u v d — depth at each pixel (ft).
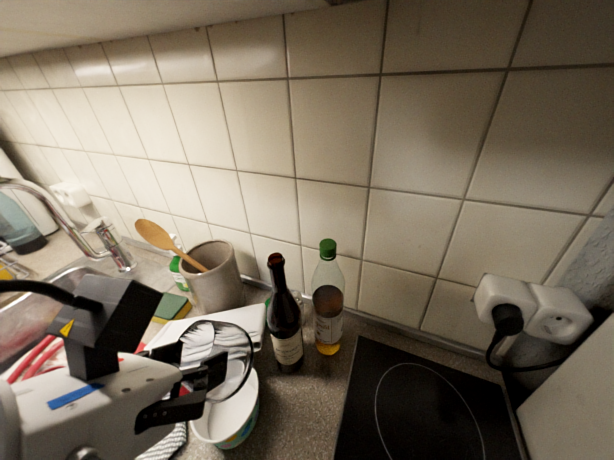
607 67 0.735
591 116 0.801
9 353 2.069
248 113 1.313
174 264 1.957
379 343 1.618
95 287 0.589
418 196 1.170
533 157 0.917
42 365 2.046
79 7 0.810
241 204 1.704
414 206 1.203
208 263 1.897
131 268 2.363
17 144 2.673
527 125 0.877
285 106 1.209
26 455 0.380
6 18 0.899
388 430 1.222
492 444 1.162
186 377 0.687
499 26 0.782
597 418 0.857
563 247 1.030
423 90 0.949
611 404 0.817
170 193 1.981
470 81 0.879
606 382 0.845
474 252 1.199
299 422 1.278
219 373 0.805
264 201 1.600
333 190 1.344
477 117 0.924
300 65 1.083
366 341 1.633
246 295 2.042
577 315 1.019
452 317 1.461
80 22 1.001
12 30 1.087
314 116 1.175
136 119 1.695
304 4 0.889
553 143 0.874
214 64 1.248
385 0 0.860
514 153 0.934
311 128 1.212
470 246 1.192
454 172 1.052
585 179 0.889
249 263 2.036
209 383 0.758
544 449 1.070
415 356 1.535
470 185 1.053
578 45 0.736
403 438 1.194
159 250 2.526
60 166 2.526
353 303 1.761
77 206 2.542
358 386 1.400
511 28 0.774
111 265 2.437
